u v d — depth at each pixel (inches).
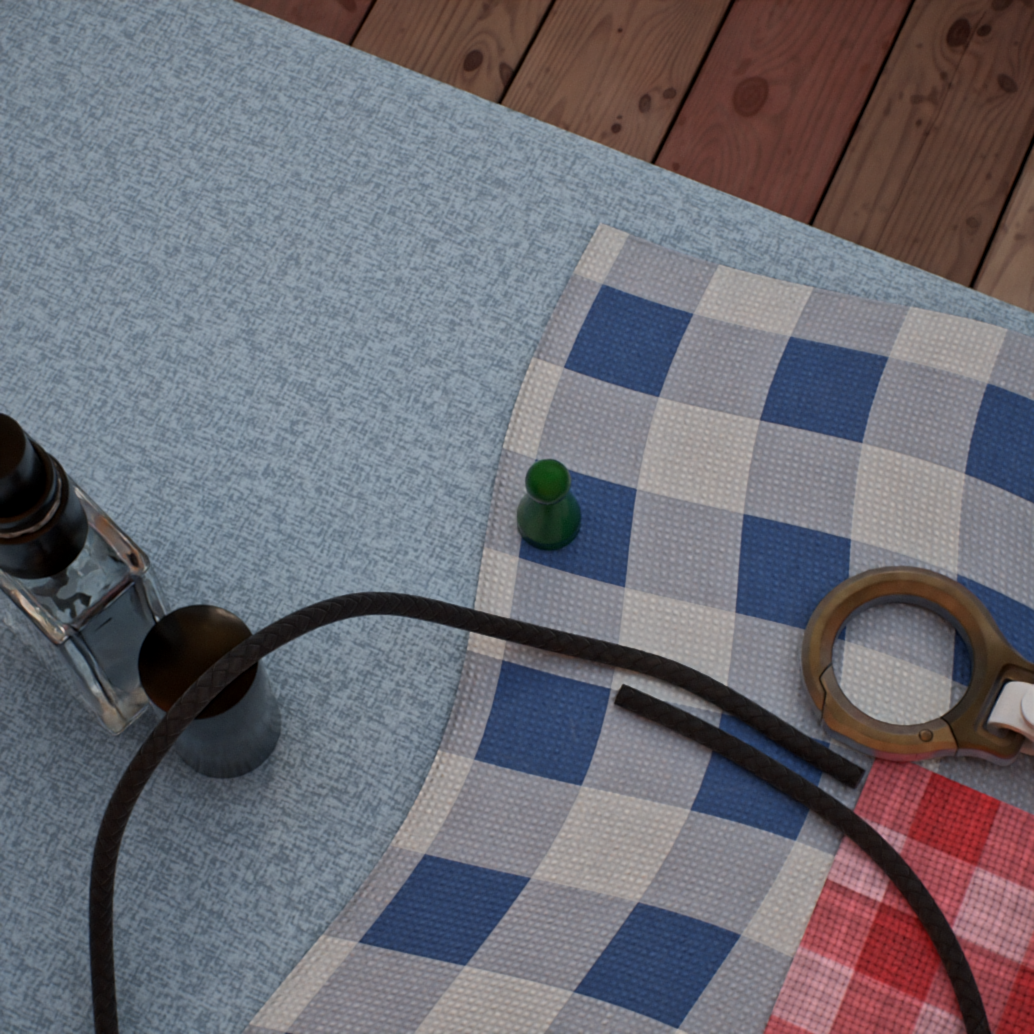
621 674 16.01
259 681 14.61
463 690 15.97
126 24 18.19
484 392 16.91
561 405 16.80
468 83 58.49
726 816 15.63
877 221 56.84
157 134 17.79
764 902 15.40
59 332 17.14
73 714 15.99
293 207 17.53
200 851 15.61
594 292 17.16
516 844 15.54
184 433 16.81
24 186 17.63
